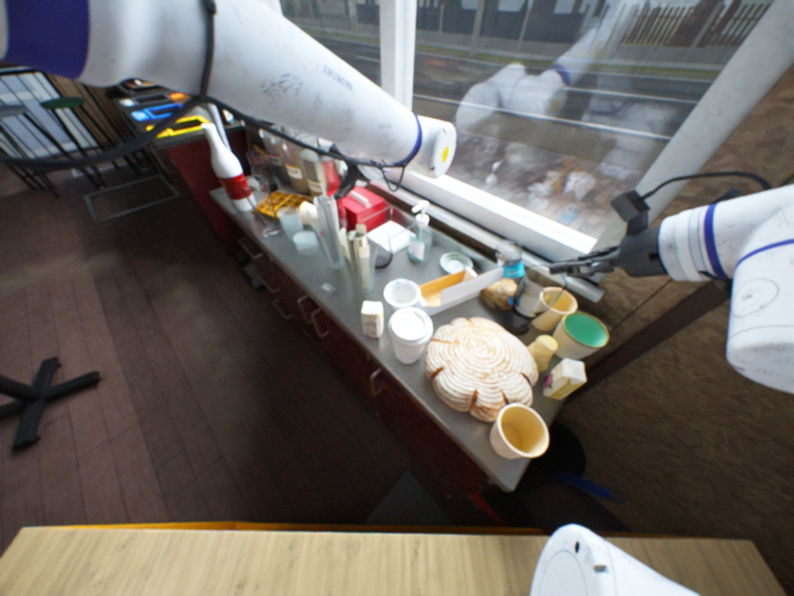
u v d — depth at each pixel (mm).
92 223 2461
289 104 250
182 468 1211
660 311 565
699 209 347
